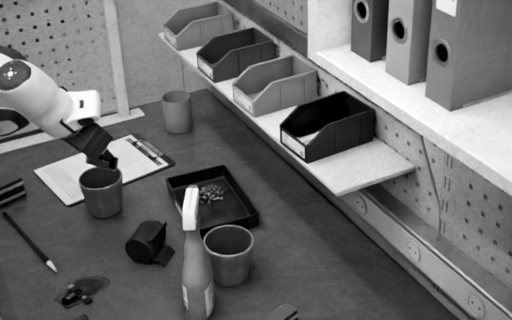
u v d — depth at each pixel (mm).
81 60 2227
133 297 1652
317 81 1827
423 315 1571
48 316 1613
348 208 1859
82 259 1769
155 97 2836
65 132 1549
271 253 1760
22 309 1634
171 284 1683
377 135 1654
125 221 1888
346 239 1793
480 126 930
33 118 1503
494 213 1376
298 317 1581
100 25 2206
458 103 962
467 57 933
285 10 1875
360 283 1662
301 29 1829
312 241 1792
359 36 1099
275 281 1678
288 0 1848
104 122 2313
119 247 1801
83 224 1884
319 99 1652
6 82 1434
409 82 1026
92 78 2268
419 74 1028
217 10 2192
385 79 1048
